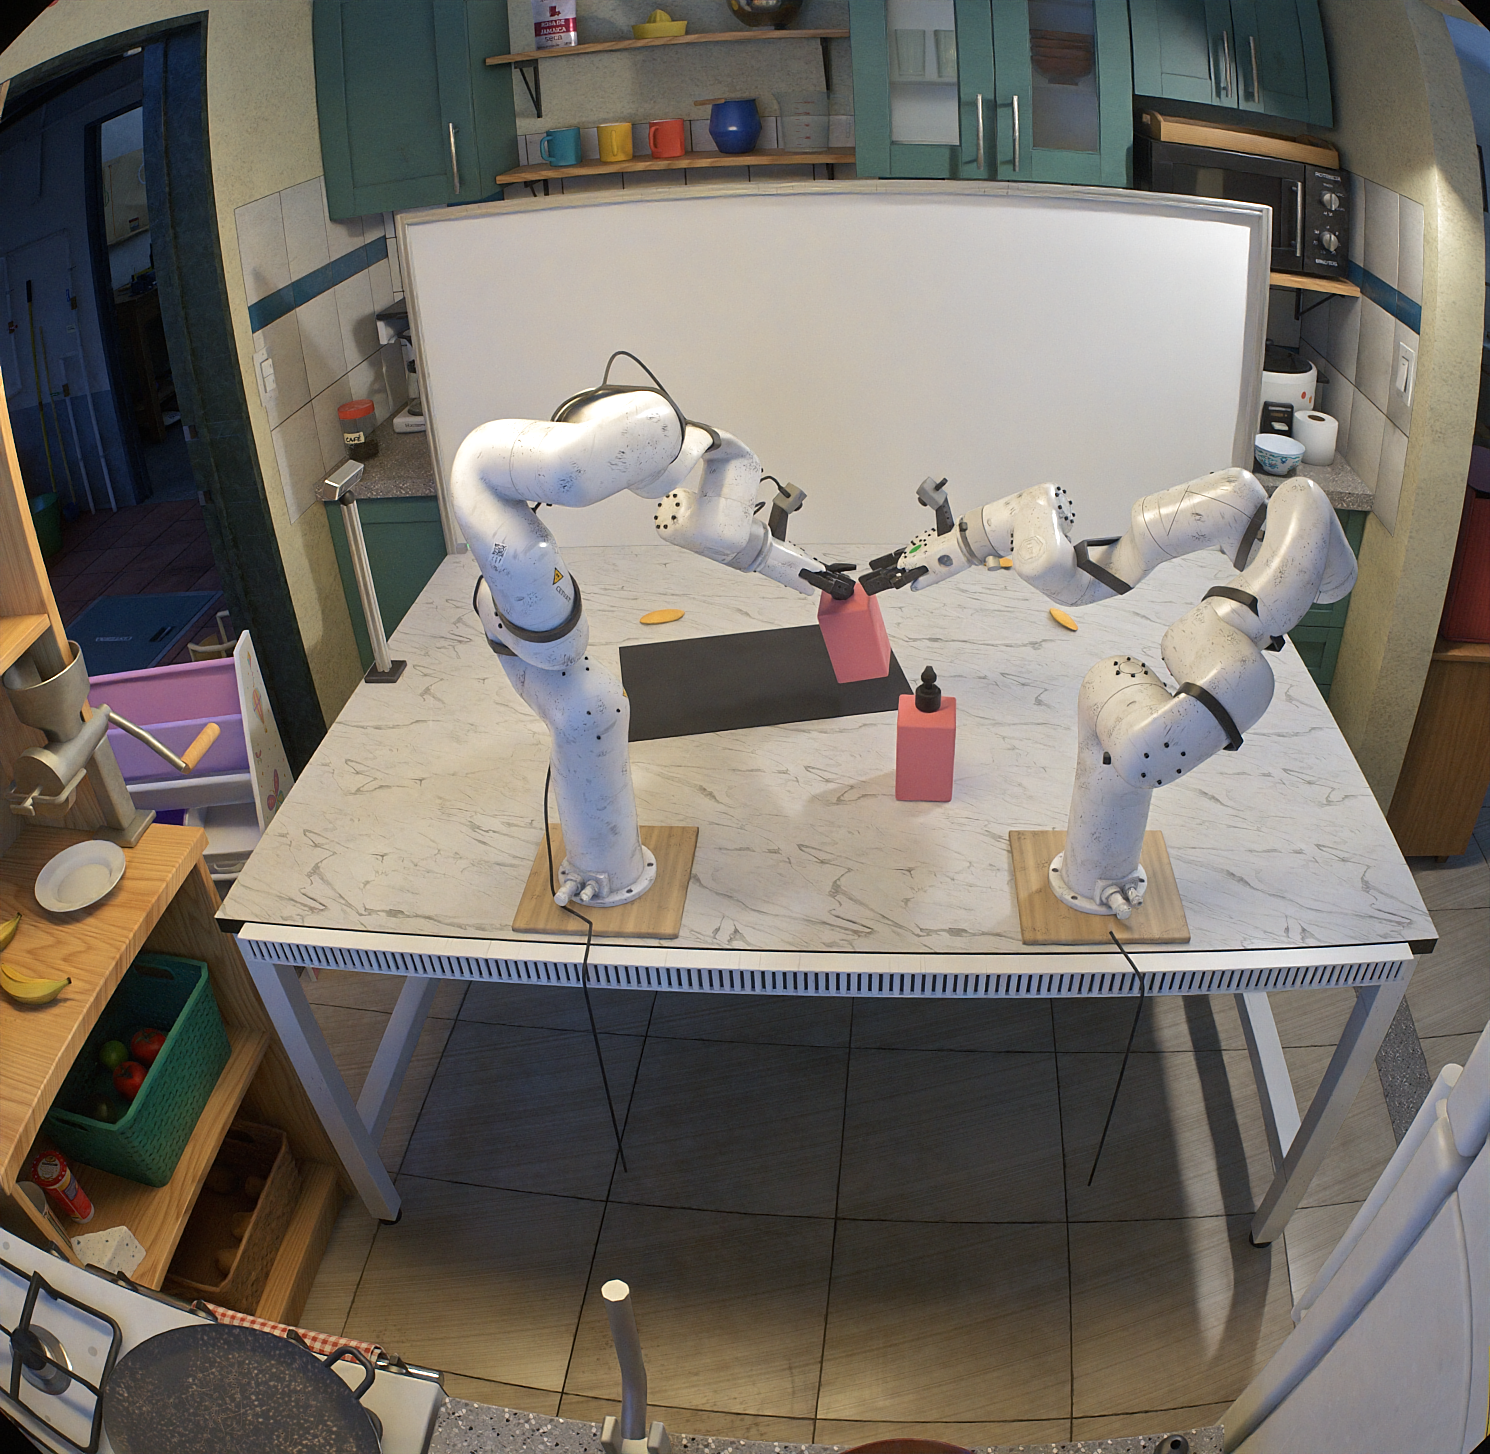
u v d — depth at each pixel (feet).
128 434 16.084
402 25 6.897
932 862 4.909
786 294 6.656
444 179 7.580
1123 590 4.816
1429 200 5.397
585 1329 5.658
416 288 6.776
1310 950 4.292
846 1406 5.195
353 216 7.782
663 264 6.613
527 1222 6.268
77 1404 2.291
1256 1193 6.019
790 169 8.238
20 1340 2.369
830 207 6.328
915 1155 6.555
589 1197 6.414
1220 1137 6.410
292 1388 2.442
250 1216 5.687
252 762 7.239
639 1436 2.329
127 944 4.277
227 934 5.164
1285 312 8.280
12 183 13.368
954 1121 6.744
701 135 8.162
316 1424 2.352
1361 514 7.283
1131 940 4.403
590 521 7.623
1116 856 4.411
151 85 5.618
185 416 7.014
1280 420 7.633
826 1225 6.185
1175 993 4.358
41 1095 3.567
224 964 5.293
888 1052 7.243
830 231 6.411
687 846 5.036
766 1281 5.893
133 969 5.303
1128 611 6.637
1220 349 6.524
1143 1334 5.350
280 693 8.217
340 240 8.057
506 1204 6.376
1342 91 6.325
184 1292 5.153
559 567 3.986
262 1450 2.242
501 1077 7.206
